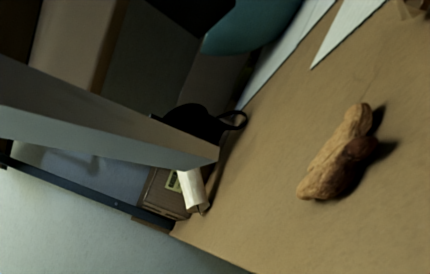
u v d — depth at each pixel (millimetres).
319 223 147
